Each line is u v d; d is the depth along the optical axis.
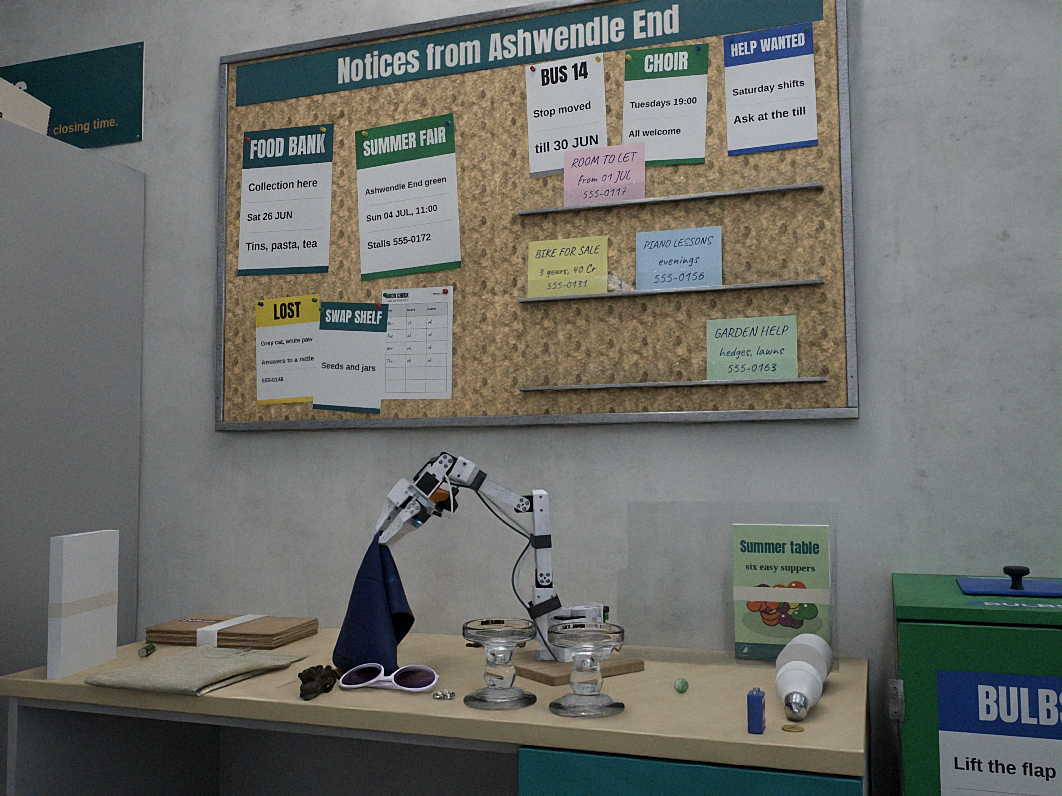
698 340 1.669
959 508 1.536
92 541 1.544
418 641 1.736
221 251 1.995
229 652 1.629
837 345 1.593
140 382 2.064
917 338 1.571
